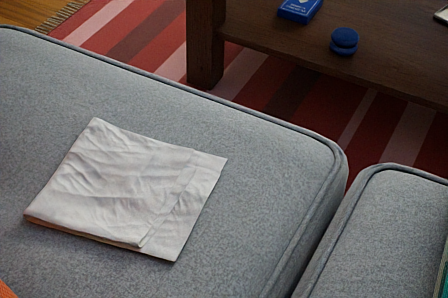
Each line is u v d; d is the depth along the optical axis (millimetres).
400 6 1417
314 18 1370
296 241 611
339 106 1388
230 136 680
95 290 531
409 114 1379
